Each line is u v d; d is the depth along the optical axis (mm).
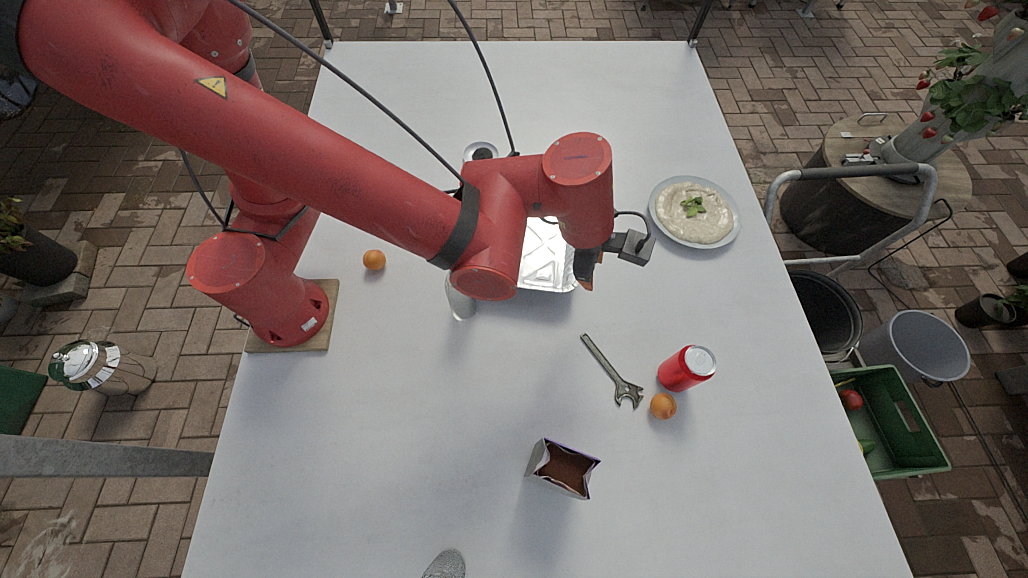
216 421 1459
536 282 846
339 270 849
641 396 735
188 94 284
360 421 710
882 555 636
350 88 1115
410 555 621
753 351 788
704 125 1080
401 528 637
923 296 1769
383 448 691
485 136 1041
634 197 959
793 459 698
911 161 1516
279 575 605
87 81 265
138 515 1319
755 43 2603
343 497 655
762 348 791
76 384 1318
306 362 756
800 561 629
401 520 642
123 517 1316
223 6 365
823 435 718
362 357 763
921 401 1555
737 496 669
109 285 1699
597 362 770
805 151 2162
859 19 2765
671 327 807
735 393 749
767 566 625
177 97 282
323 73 1141
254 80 457
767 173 2082
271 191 590
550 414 723
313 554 619
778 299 842
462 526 640
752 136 2207
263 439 693
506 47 1217
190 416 1465
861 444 1164
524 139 1040
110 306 1655
